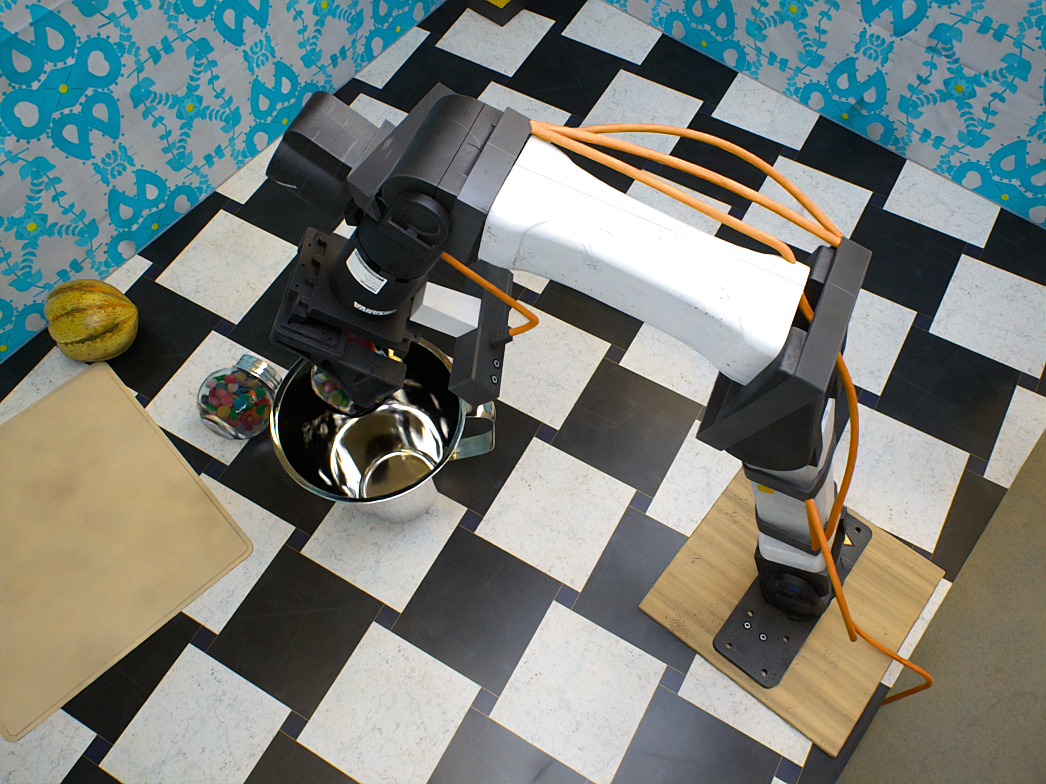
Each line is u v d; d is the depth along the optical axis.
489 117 0.494
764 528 0.698
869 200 1.103
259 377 0.939
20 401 0.990
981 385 0.980
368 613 0.873
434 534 0.910
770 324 0.476
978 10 0.936
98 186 0.982
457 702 0.833
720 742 0.813
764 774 0.800
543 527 0.911
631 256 0.479
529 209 0.476
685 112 1.178
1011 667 1.609
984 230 1.079
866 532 0.884
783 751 0.809
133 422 0.974
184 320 1.037
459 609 0.873
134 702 0.838
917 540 0.899
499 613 0.871
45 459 0.955
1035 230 1.077
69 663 0.855
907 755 1.543
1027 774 1.527
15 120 0.861
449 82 1.211
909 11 0.986
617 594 0.878
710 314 0.481
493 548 0.902
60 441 0.965
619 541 0.903
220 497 0.933
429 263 0.577
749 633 0.840
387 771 0.806
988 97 1.000
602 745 0.813
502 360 0.644
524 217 0.475
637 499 0.924
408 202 0.481
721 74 1.209
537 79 1.211
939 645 1.628
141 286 1.061
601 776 0.801
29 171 0.904
